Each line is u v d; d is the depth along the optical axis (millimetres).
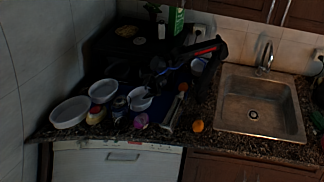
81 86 1356
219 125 1280
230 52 1695
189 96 1404
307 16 1167
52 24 1041
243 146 1212
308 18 1172
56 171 1306
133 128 1186
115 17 1559
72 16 1145
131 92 1294
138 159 1304
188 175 1356
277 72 1734
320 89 1535
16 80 977
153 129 1198
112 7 1494
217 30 1610
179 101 1319
